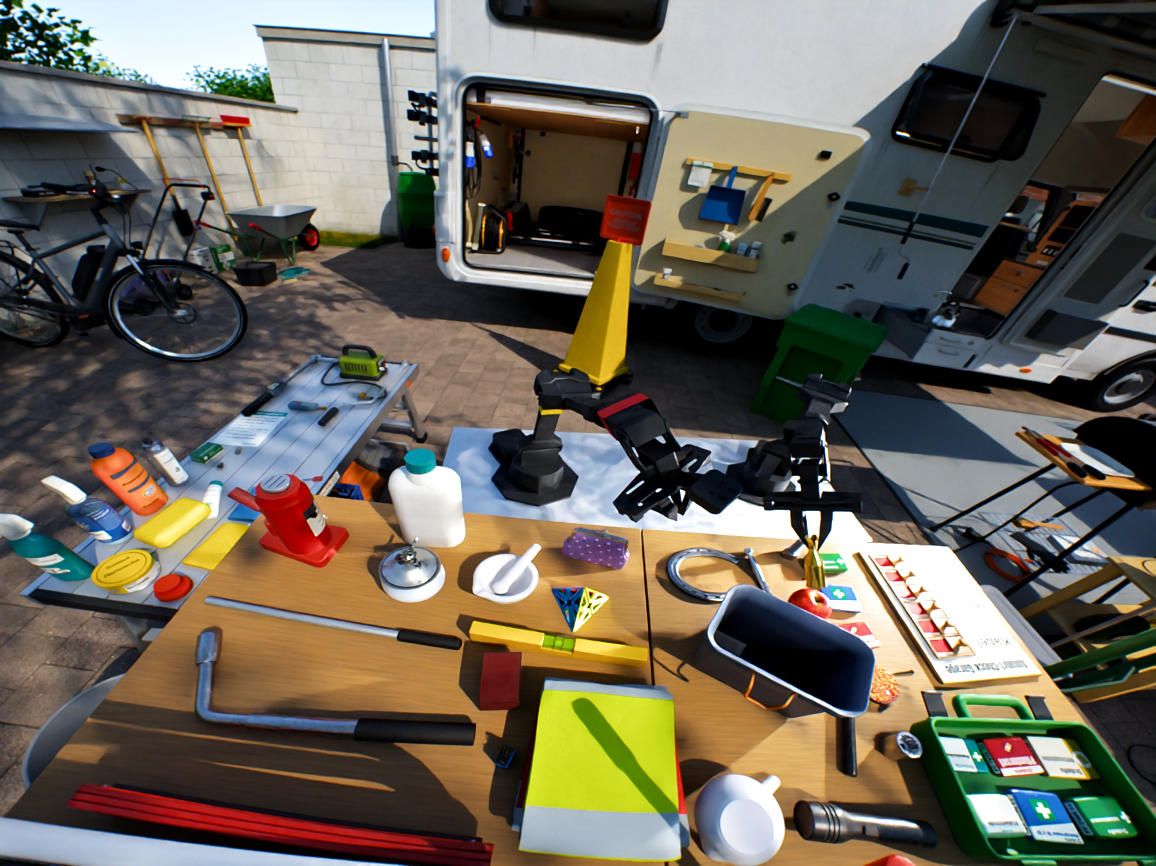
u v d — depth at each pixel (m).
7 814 0.358
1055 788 0.480
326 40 4.194
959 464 2.474
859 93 1.998
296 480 0.605
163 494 0.998
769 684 0.512
